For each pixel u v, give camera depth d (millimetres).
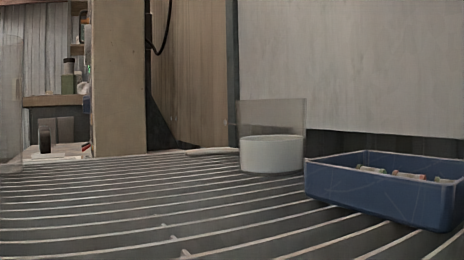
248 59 696
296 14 541
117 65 783
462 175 263
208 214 304
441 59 308
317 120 504
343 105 452
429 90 325
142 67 809
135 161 597
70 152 1153
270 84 622
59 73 3972
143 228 279
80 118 1621
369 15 400
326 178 299
